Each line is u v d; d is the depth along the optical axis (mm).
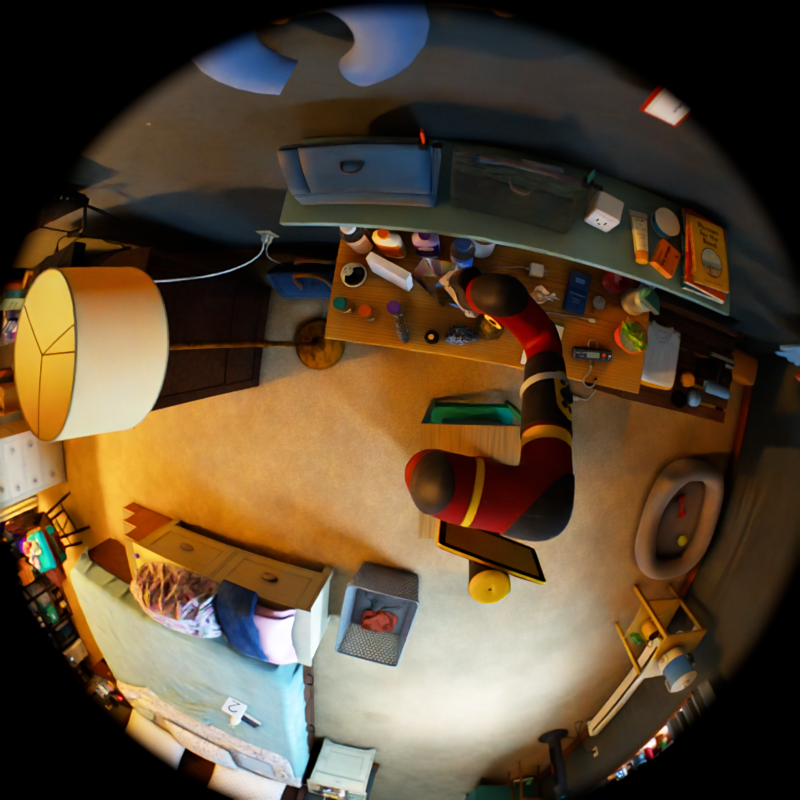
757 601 1115
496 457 1262
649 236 568
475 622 2121
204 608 1561
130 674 1942
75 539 2566
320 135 603
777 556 1082
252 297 1753
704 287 537
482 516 521
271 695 1655
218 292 1450
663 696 1541
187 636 1659
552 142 505
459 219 614
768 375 1415
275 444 2065
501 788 2294
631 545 1924
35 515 1951
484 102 430
